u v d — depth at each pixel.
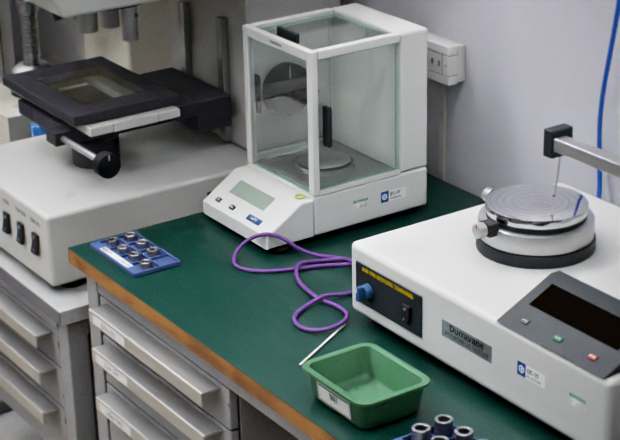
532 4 2.794
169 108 3.022
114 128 2.957
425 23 3.054
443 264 2.437
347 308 2.609
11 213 3.034
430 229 2.558
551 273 2.292
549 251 2.405
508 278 2.387
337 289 2.675
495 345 2.277
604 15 2.655
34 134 3.354
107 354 2.815
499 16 2.873
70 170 3.111
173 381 2.598
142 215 3.011
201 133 3.284
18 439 3.479
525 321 2.236
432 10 3.027
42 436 3.176
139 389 2.714
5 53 4.929
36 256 2.982
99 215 2.960
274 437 2.603
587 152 2.311
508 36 2.865
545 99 2.823
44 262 2.957
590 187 2.780
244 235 2.847
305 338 2.517
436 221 2.587
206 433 2.563
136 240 2.868
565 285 2.262
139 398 2.807
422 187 2.943
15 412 3.586
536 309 2.248
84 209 2.941
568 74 2.760
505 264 2.428
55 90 3.069
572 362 2.152
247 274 2.736
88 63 3.219
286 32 2.804
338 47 2.745
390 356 2.347
